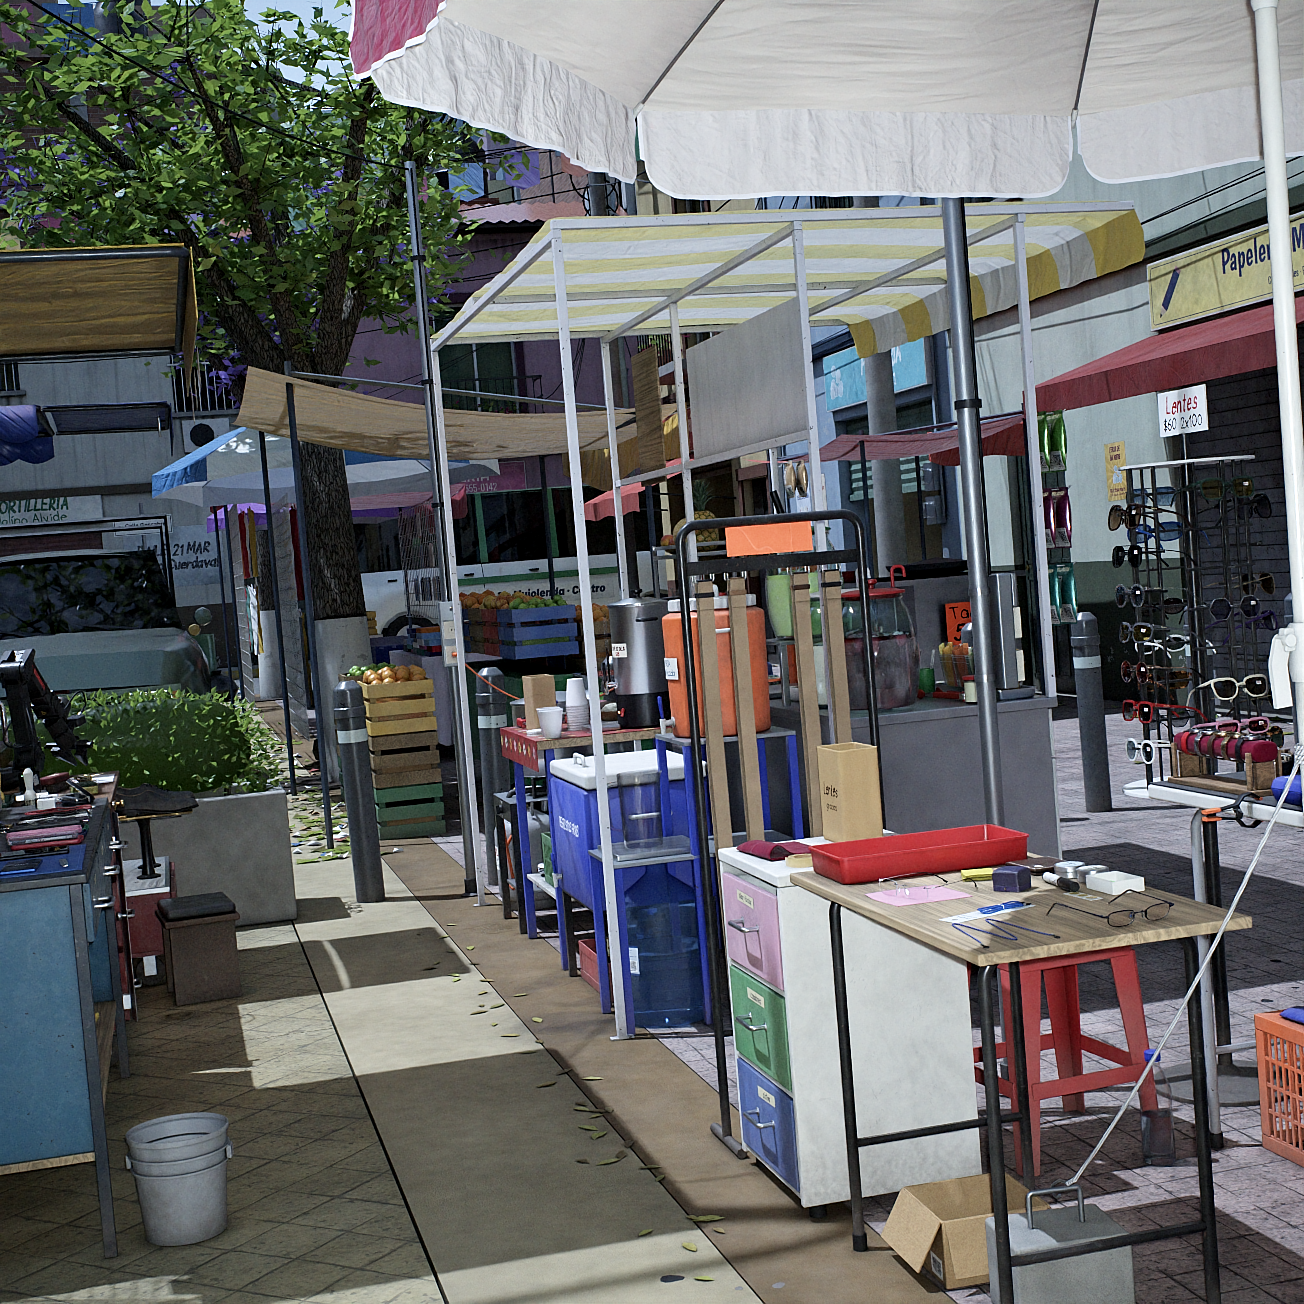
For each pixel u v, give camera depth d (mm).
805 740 4256
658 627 6209
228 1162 4338
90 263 3927
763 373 5686
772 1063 3750
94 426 7013
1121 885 3080
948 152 3380
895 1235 3392
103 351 5145
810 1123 3642
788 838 5399
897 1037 3683
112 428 7085
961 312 4282
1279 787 3510
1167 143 3414
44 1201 4161
